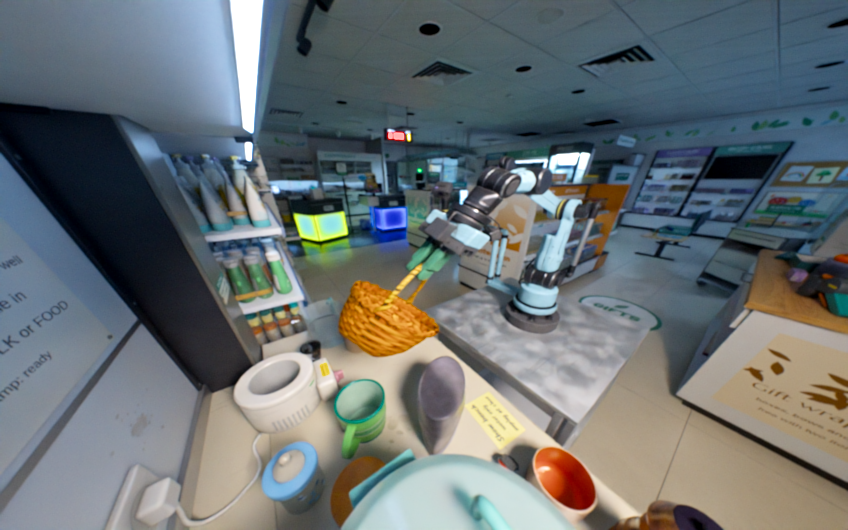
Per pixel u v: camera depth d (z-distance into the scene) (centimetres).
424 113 421.7
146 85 20.5
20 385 19.9
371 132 594.5
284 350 65.1
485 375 119.1
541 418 97.9
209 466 39.0
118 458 26.9
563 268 240.1
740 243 237.9
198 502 34.7
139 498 26.4
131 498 25.5
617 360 58.0
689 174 469.8
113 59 16.0
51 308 24.7
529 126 530.4
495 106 380.0
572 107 385.6
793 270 113.4
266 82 17.3
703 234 470.2
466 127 540.0
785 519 83.0
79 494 22.0
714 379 109.7
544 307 66.4
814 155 374.1
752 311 94.7
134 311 37.8
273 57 13.7
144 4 10.9
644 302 226.9
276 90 309.8
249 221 64.7
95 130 30.0
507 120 474.3
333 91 313.4
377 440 42.8
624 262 332.8
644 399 127.8
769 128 398.3
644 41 196.9
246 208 68.9
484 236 33.0
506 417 46.9
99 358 29.1
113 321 33.3
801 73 259.3
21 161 27.4
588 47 207.1
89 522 22.0
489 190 32.5
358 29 181.7
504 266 203.2
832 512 84.7
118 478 26.1
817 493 89.8
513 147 779.5
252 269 64.8
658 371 146.2
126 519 24.2
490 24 175.5
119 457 27.1
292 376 51.4
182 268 40.5
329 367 51.7
